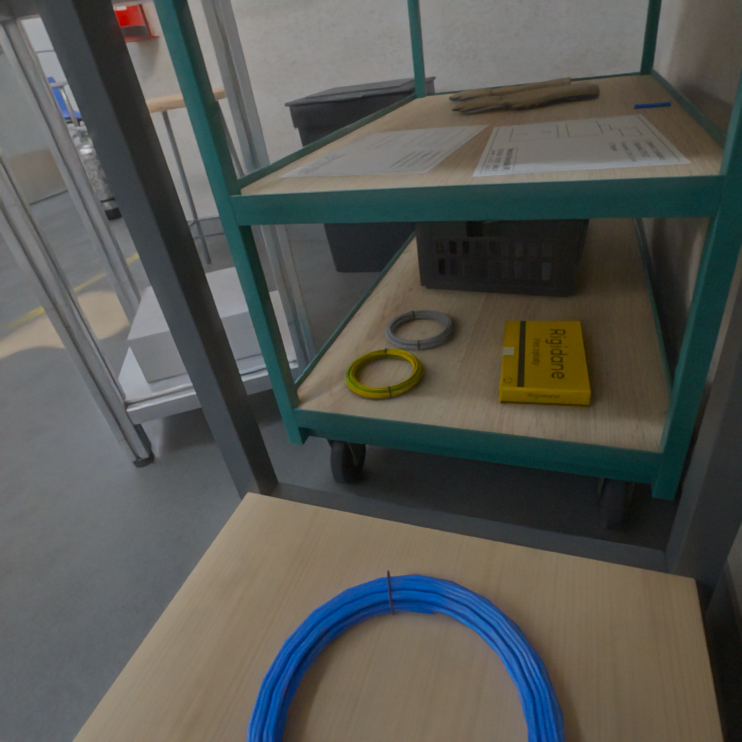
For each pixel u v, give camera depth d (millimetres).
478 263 1096
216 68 1778
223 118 1657
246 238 615
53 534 871
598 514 760
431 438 687
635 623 450
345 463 828
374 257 1630
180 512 877
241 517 619
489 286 980
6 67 3385
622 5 1318
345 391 779
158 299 510
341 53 1614
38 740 593
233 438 600
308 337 949
